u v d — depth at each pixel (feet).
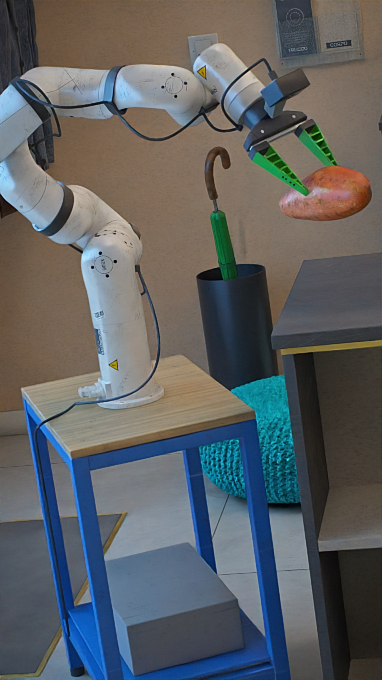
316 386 9.294
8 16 14.269
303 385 8.707
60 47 15.281
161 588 9.951
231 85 8.657
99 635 9.220
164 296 15.783
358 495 9.277
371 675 9.514
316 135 8.931
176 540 12.962
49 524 9.651
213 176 14.256
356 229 15.297
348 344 8.346
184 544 10.610
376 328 8.264
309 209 8.732
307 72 14.971
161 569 10.248
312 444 8.861
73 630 10.462
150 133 15.366
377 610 9.634
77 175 15.593
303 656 10.621
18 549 13.219
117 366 9.562
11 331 16.140
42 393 10.152
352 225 15.293
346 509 9.088
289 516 13.131
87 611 10.598
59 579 9.739
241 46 15.004
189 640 9.612
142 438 9.021
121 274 9.408
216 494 13.880
